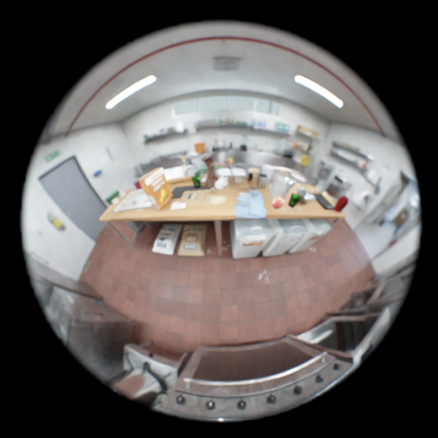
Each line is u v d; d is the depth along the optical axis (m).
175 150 2.529
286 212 0.623
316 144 1.934
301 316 0.632
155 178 0.553
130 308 0.691
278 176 1.086
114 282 0.872
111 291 0.761
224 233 1.546
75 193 0.754
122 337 0.300
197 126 1.863
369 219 1.389
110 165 1.591
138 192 0.943
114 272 0.981
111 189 1.815
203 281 1.063
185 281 1.054
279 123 1.706
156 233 1.563
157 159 2.650
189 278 1.083
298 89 0.595
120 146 1.717
